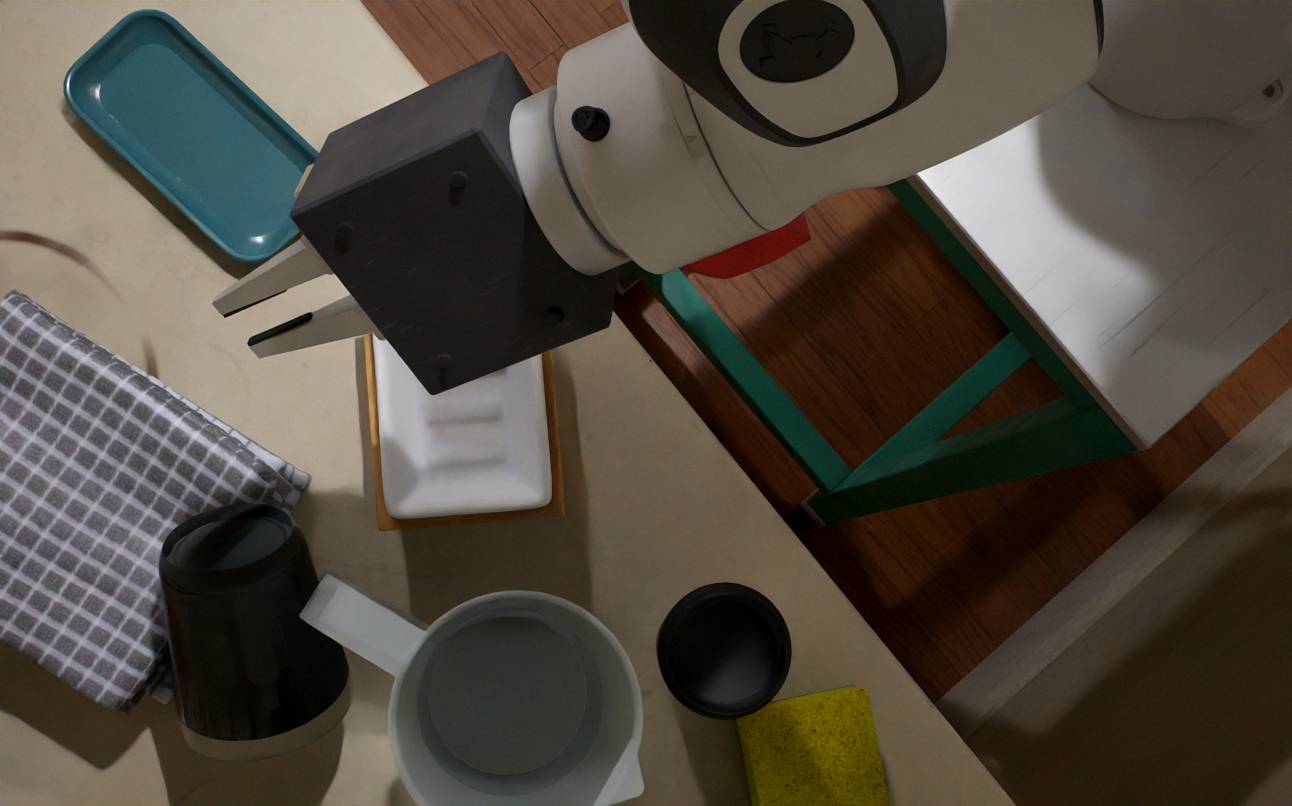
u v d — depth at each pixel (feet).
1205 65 2.736
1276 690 3.799
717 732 2.673
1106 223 2.876
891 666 2.729
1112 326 2.852
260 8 2.723
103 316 2.620
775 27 1.342
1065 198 2.871
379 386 2.506
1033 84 1.549
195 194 2.648
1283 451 5.556
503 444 2.609
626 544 2.693
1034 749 4.678
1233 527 5.201
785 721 2.590
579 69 1.675
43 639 2.349
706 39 1.345
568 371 2.717
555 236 1.726
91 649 2.363
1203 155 2.920
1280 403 5.969
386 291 1.816
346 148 1.822
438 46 5.791
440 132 1.703
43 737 2.523
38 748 2.520
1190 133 2.922
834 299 5.877
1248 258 2.906
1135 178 2.895
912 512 5.815
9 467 2.356
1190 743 3.889
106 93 2.649
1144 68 2.797
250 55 2.710
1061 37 1.505
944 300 5.937
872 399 5.849
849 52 1.380
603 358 2.728
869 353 5.870
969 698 5.463
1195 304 2.880
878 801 2.595
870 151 1.597
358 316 1.942
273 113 2.650
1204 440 6.010
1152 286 2.873
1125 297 2.863
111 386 2.370
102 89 2.648
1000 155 2.864
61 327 2.442
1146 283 2.872
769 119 1.453
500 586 2.654
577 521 2.686
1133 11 2.712
